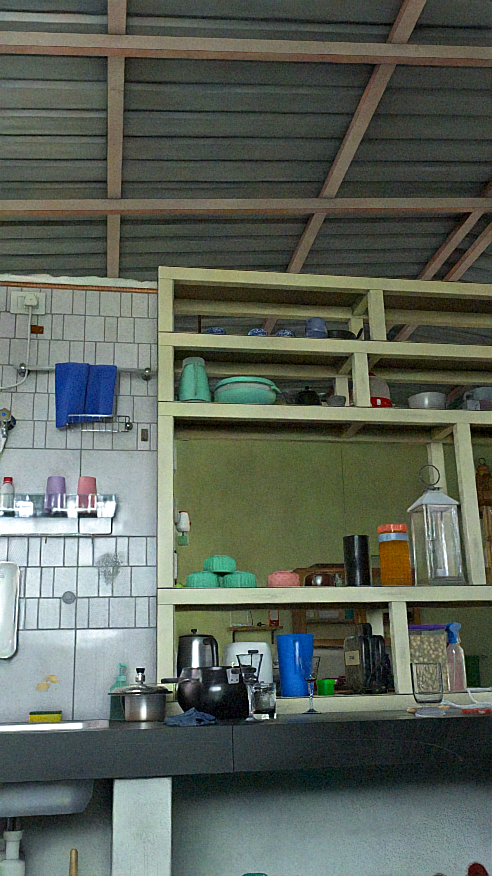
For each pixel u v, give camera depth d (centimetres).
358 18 356.6
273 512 822.2
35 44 335.1
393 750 209.9
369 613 306.0
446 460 868.7
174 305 327.7
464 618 823.9
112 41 341.5
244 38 360.7
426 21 362.6
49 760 196.2
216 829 256.6
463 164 476.4
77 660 263.7
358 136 428.7
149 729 201.8
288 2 343.7
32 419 283.3
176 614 779.0
